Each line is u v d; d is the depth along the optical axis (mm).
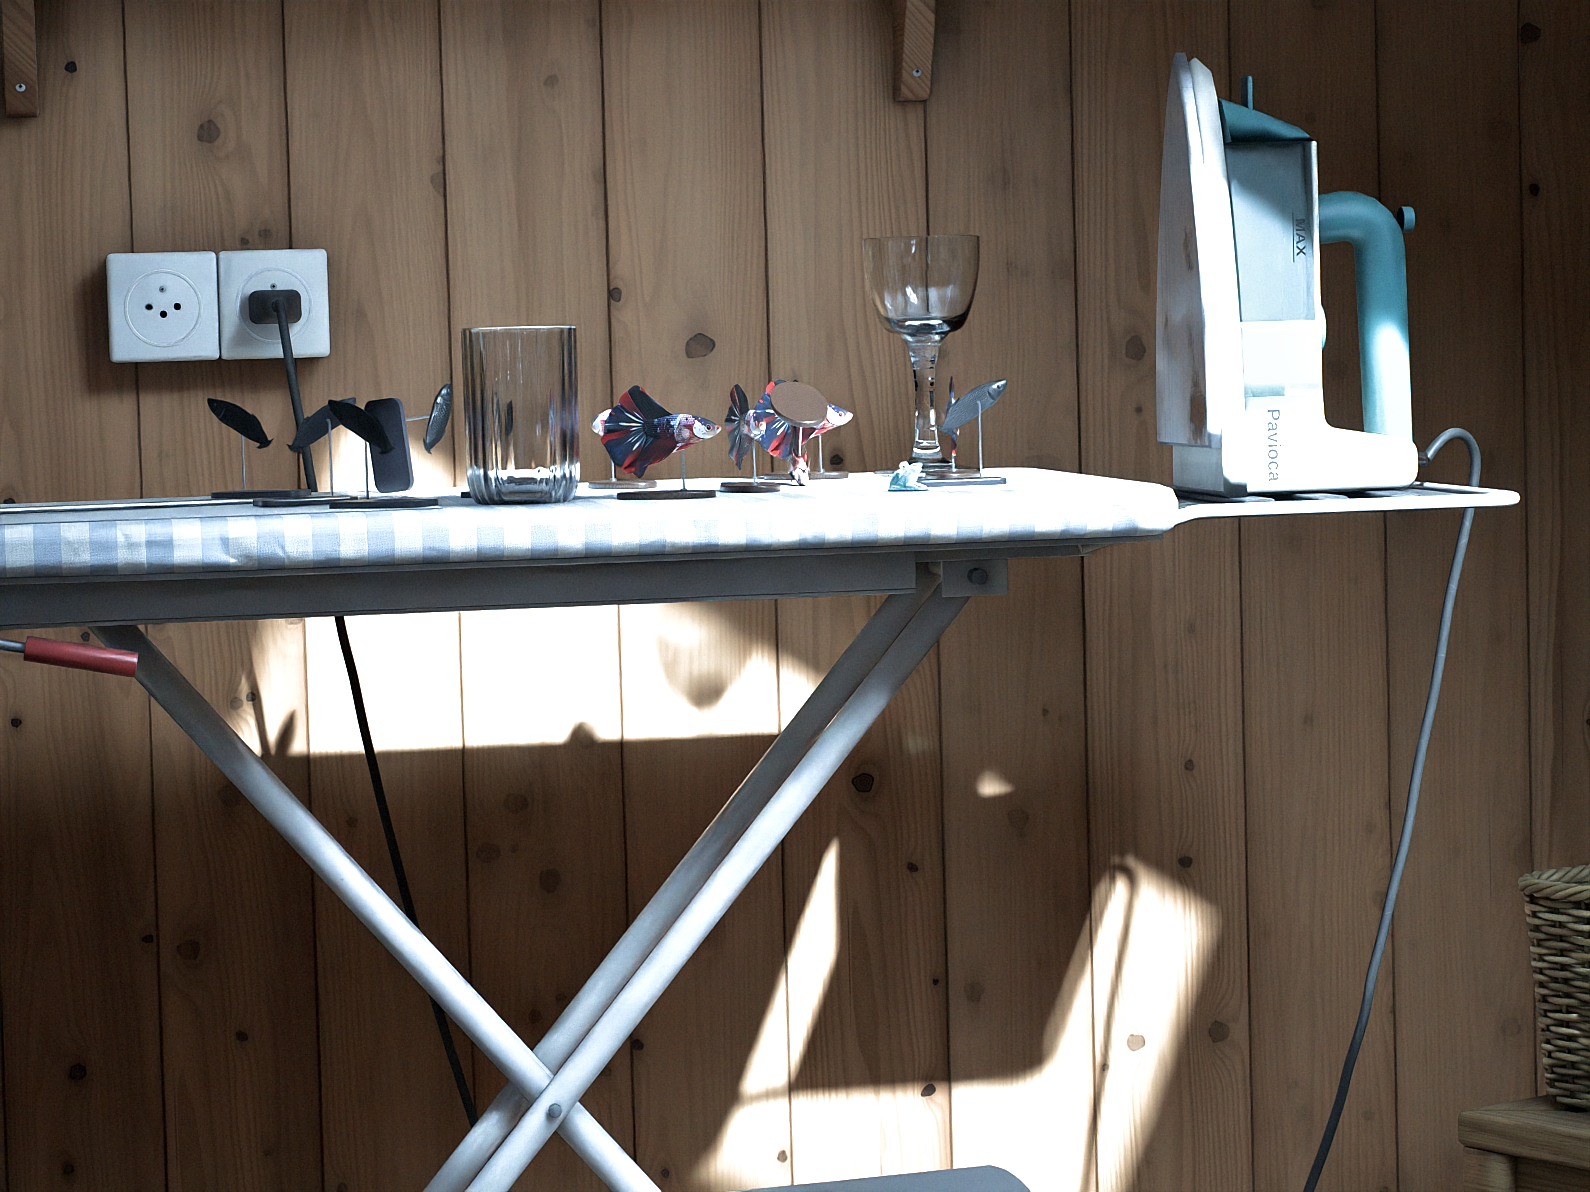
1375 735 2993
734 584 2376
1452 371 2987
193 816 2852
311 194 2842
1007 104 2920
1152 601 2958
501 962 2894
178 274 2785
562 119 2868
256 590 2330
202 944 2858
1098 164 2934
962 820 2944
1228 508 2382
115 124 2816
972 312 2924
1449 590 2571
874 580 2389
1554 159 2991
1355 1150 3008
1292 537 2974
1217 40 2943
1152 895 2971
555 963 2901
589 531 2263
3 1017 2838
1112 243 2939
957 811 2943
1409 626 2992
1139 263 2943
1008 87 2919
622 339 2884
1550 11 2984
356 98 2843
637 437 2349
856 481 2522
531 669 2886
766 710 2916
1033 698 2948
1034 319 2932
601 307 2880
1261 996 2989
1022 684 2946
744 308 2897
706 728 2909
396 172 2851
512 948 2895
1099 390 2943
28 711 2829
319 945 2872
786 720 2918
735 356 2898
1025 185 2925
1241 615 2971
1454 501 2404
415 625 2871
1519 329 2994
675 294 2888
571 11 2865
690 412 2895
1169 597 2960
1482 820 3010
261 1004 2867
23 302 2813
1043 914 2958
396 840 2877
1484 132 2981
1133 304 2944
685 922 2417
